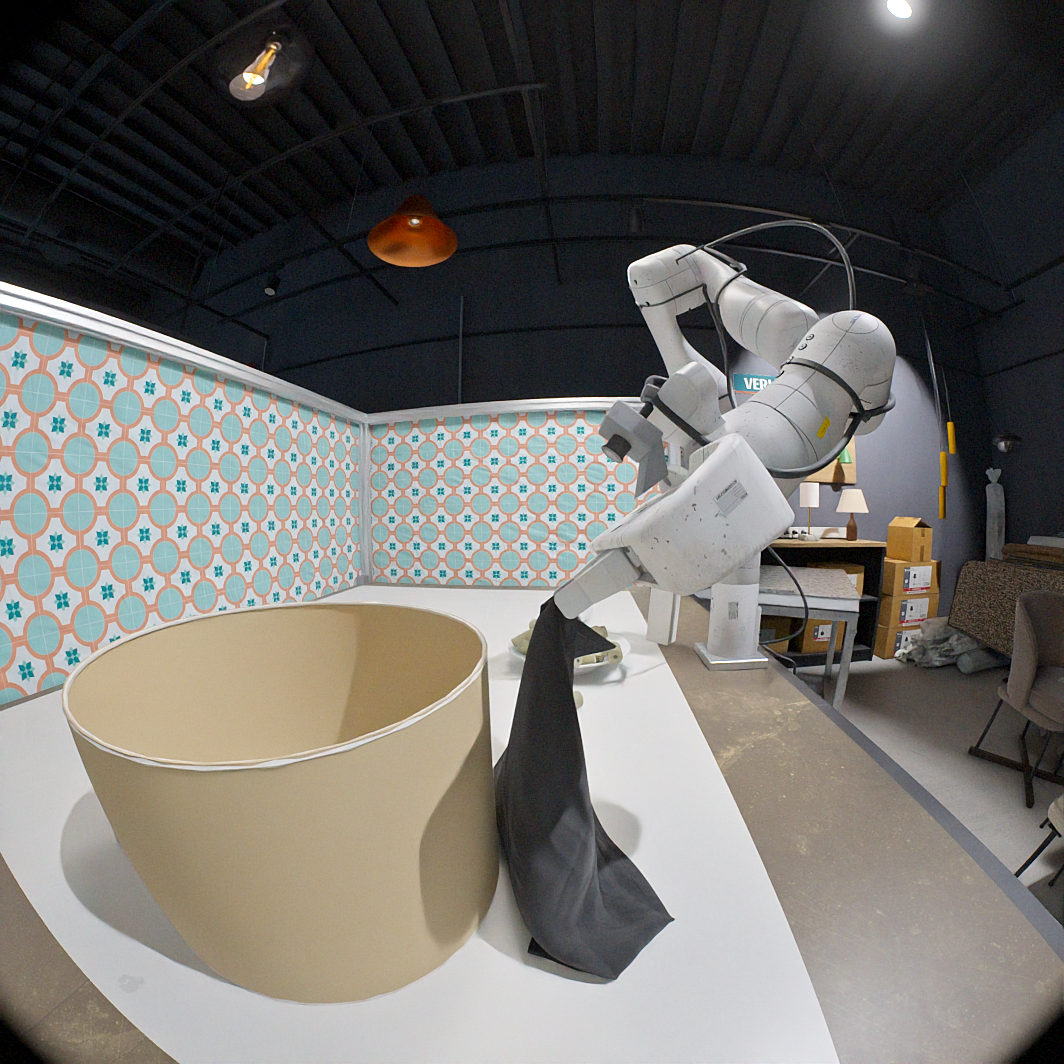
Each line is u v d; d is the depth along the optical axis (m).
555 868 0.195
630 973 0.157
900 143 1.453
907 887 0.150
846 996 0.089
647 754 0.427
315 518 1.317
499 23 1.267
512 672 0.702
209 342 3.473
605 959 0.160
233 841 0.106
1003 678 1.470
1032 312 1.352
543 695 0.234
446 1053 0.099
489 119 2.298
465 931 0.185
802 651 2.451
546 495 1.535
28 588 0.358
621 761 0.418
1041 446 1.642
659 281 0.426
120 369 0.532
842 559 2.689
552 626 0.245
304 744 0.379
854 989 0.091
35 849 0.107
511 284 2.947
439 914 0.167
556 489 1.528
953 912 0.102
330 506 1.408
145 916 0.124
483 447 1.555
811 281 2.332
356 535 1.595
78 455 0.465
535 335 2.957
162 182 1.873
